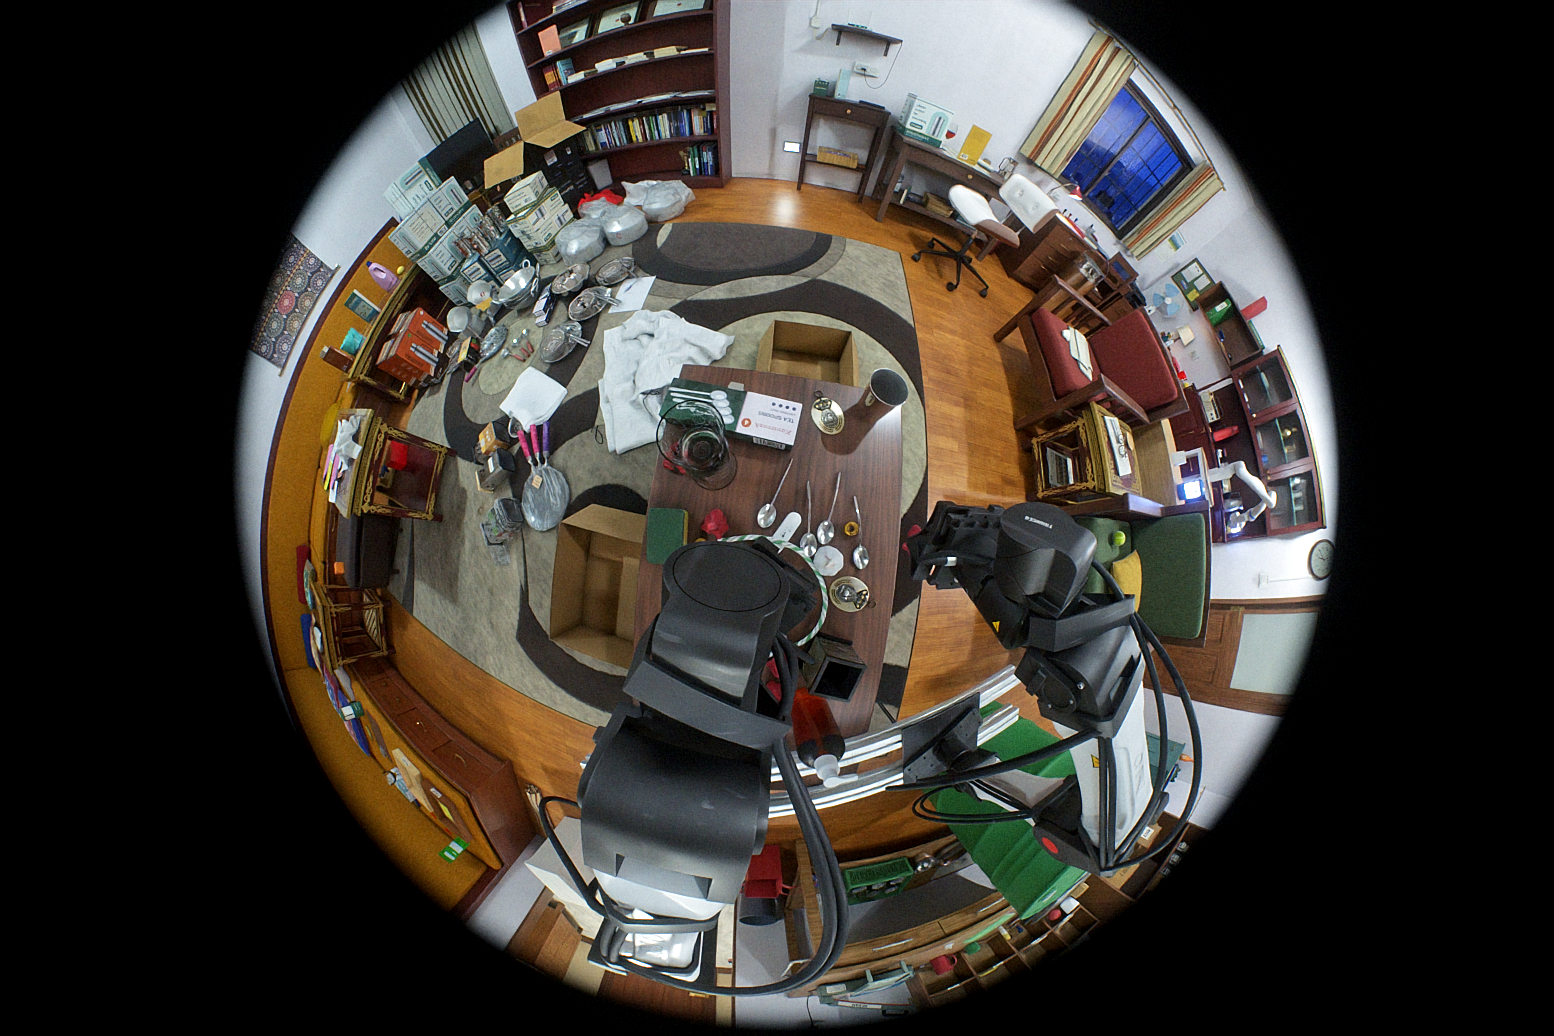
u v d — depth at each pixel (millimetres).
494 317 1099
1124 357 766
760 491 482
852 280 1333
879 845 663
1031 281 1561
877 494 501
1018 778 153
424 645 619
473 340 971
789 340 1094
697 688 77
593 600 874
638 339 1085
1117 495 675
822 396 532
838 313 1259
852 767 375
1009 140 742
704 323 1174
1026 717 893
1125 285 967
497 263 903
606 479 984
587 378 1065
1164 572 505
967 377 1276
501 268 953
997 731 369
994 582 182
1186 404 460
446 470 874
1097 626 95
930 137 845
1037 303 984
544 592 851
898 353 1240
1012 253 1521
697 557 119
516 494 919
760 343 1092
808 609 206
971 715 365
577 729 726
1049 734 488
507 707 675
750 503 476
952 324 1359
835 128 1105
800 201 1539
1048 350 968
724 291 1230
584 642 719
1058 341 911
